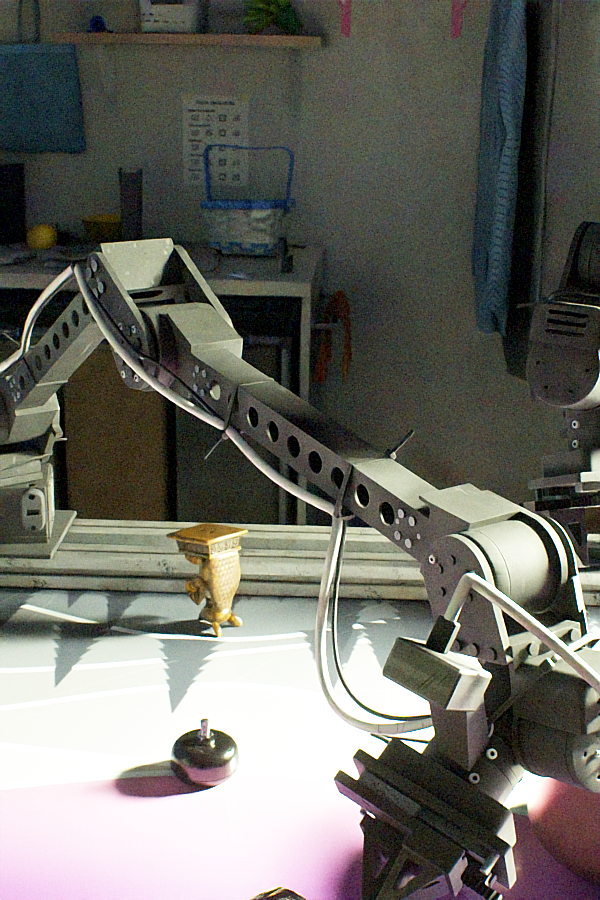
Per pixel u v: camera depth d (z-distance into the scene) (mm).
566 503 968
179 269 1083
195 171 2882
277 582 1395
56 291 1108
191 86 2825
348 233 2900
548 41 2286
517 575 735
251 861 941
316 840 968
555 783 911
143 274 1063
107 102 2846
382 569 1384
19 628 1310
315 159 2854
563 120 2787
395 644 662
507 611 672
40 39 2818
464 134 2813
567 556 766
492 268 2392
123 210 2670
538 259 2393
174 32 2593
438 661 648
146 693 1184
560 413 2993
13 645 1272
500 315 2491
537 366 920
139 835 970
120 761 1070
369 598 1396
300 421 895
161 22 2587
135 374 1025
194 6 2574
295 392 2936
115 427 2628
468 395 2996
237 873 927
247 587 1396
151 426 2615
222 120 2842
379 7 2744
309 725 1133
